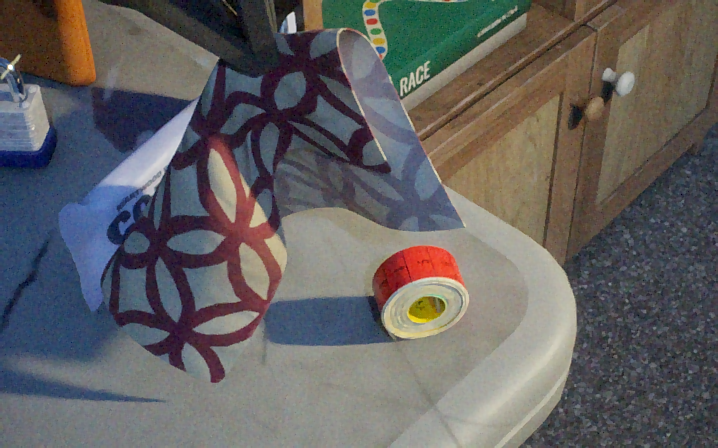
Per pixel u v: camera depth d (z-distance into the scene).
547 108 1.177
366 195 0.418
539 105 1.147
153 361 0.450
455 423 0.430
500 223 0.513
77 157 0.542
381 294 0.447
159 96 0.578
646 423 1.315
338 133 0.391
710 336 1.415
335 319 0.469
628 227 1.560
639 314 1.442
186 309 0.408
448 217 0.401
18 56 0.580
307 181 0.451
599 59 1.206
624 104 1.333
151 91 0.581
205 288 0.403
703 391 1.350
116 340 0.458
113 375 0.444
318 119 0.390
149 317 0.414
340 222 0.511
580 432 1.306
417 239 0.504
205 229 0.392
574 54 1.154
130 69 0.595
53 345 0.455
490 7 1.090
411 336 0.459
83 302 0.473
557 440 1.297
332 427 0.428
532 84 1.113
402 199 0.405
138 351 0.454
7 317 0.465
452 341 0.460
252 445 0.421
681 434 1.302
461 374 0.448
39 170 0.535
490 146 1.118
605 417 1.322
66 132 0.556
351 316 0.470
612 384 1.358
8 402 0.432
